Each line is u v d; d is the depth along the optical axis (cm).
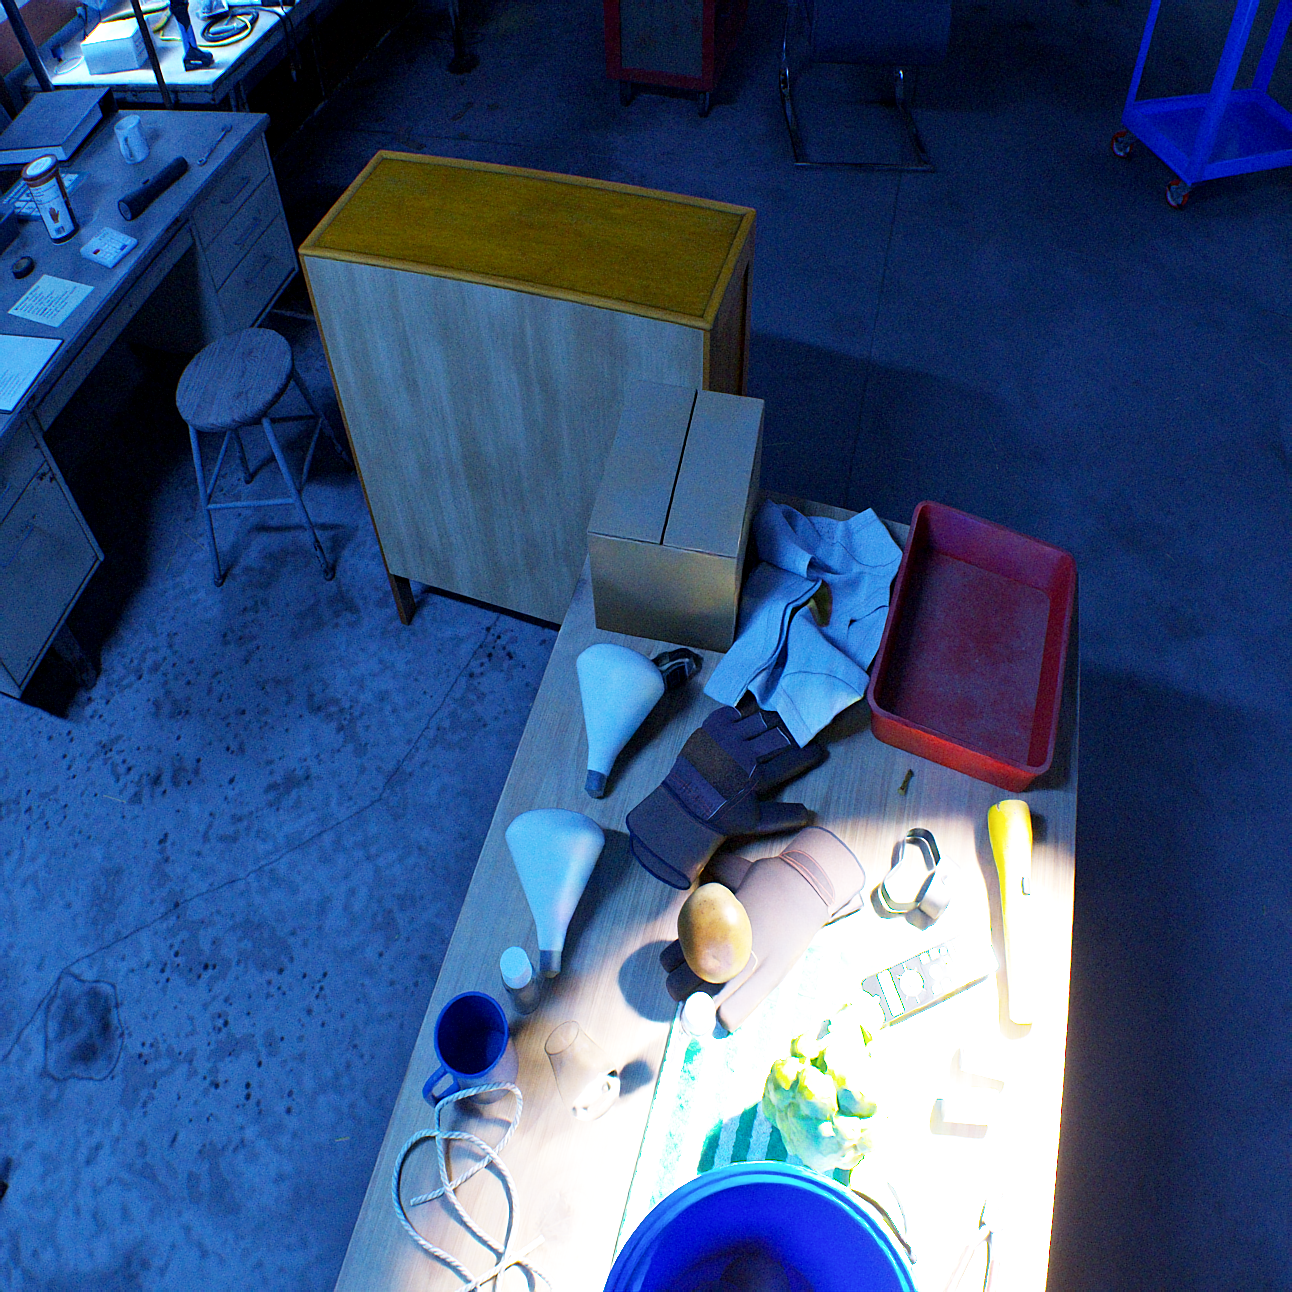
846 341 303.7
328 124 388.9
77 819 217.0
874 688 121.8
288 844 214.5
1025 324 310.3
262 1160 178.0
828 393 290.6
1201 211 354.5
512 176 180.4
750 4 445.4
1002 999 107.9
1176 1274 164.3
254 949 201.2
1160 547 259.3
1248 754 224.1
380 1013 194.6
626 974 110.4
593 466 184.8
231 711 233.2
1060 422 285.3
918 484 270.9
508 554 212.1
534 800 122.1
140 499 272.6
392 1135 100.5
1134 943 200.1
